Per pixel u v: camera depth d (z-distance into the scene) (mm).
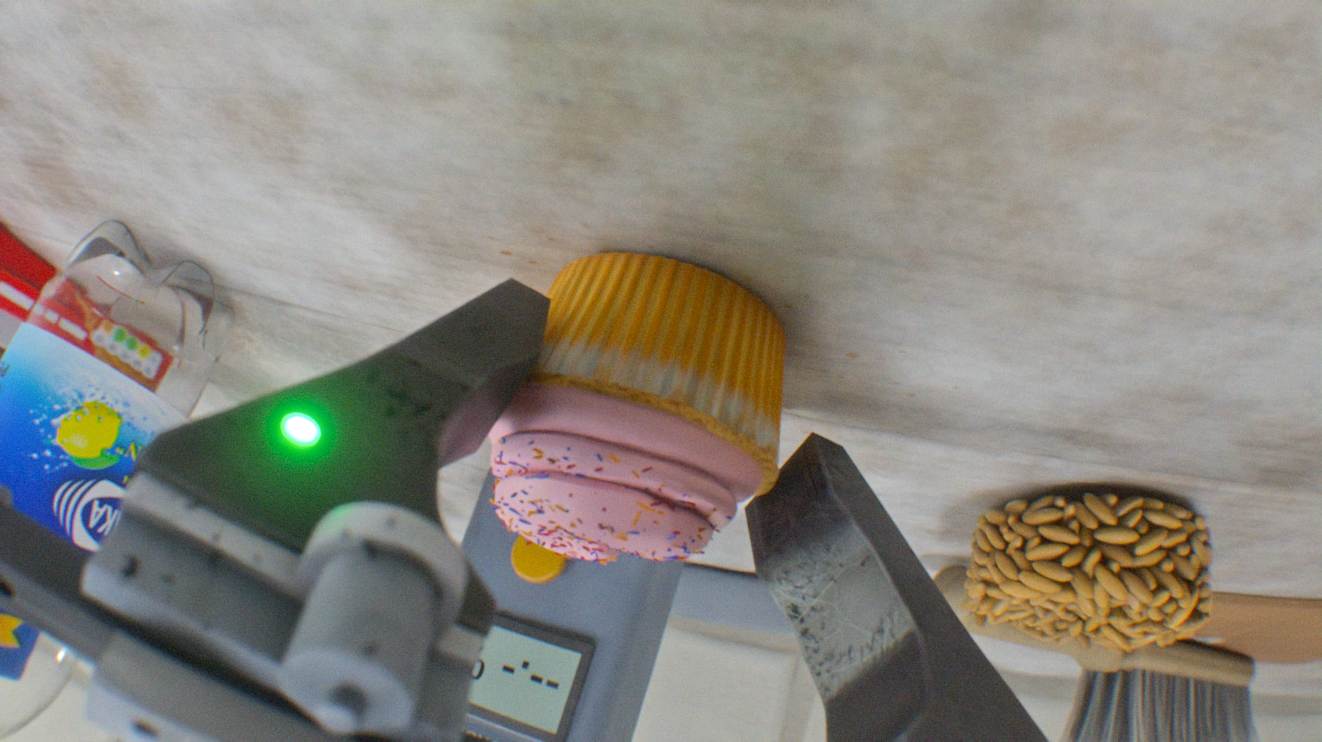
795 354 172
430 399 105
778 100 109
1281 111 77
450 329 122
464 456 135
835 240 132
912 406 177
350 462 87
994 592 188
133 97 168
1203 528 172
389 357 107
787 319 160
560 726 238
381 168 159
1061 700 503
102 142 197
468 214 164
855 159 114
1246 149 84
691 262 153
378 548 67
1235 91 78
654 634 284
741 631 598
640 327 142
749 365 144
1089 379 143
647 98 117
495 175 148
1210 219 96
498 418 135
